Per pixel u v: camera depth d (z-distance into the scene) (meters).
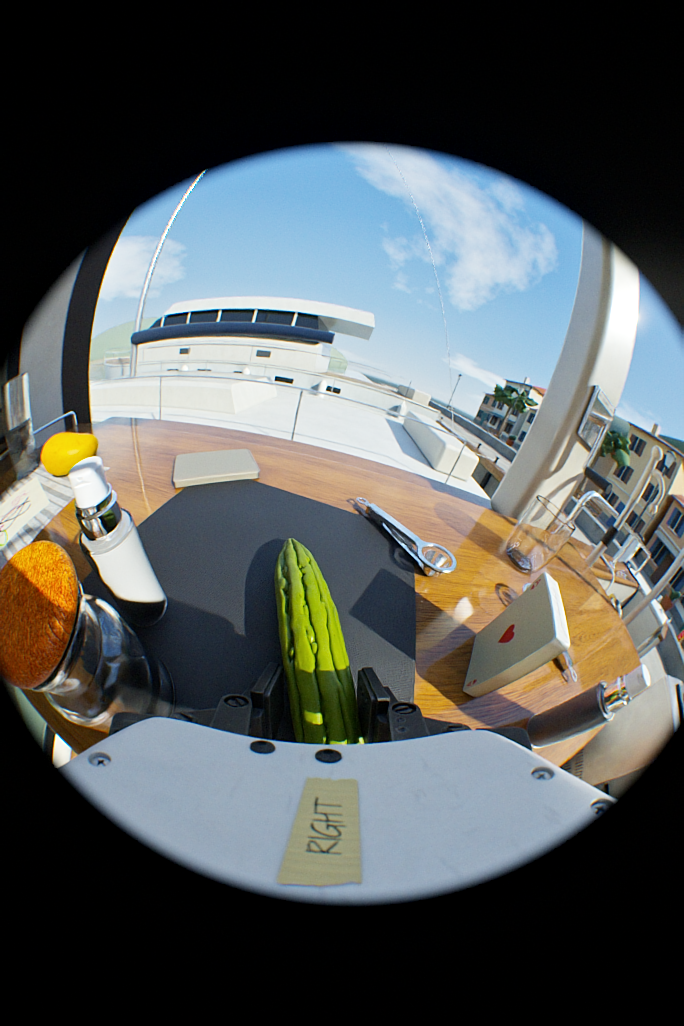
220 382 2.628
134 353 2.469
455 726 0.055
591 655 0.174
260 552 0.190
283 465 0.326
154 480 0.218
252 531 0.206
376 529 0.262
